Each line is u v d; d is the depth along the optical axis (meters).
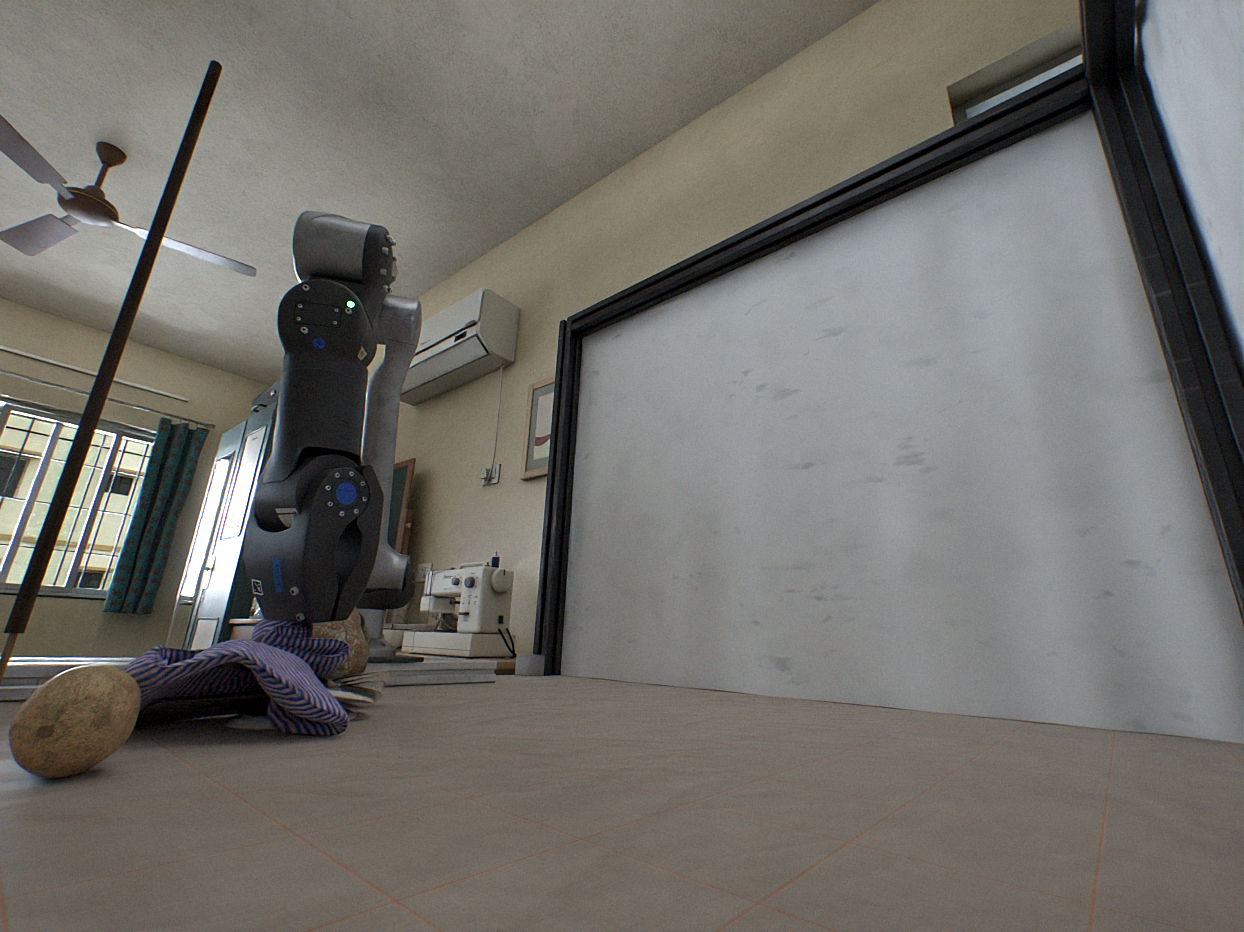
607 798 0.246
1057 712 0.570
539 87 2.040
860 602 0.723
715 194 1.967
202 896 0.144
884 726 0.505
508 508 2.254
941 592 0.660
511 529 2.206
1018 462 0.647
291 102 2.132
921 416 0.727
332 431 0.443
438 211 2.658
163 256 3.055
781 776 0.299
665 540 0.959
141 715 0.363
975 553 0.651
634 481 1.038
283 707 0.353
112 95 2.130
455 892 0.152
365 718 0.445
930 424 0.717
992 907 0.154
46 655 3.402
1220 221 0.502
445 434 2.722
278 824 0.199
